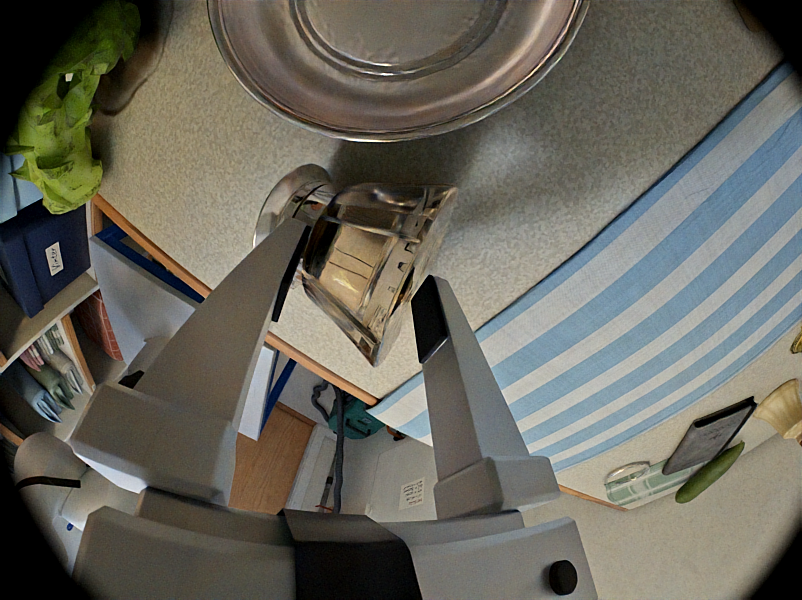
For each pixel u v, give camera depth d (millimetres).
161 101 106
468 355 83
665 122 95
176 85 101
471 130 114
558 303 158
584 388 199
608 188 119
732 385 194
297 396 1794
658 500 403
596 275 145
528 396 208
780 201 94
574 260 142
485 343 181
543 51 77
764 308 137
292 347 208
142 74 94
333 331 191
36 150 65
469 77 99
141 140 118
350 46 95
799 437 154
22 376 369
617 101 95
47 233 294
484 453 58
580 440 246
